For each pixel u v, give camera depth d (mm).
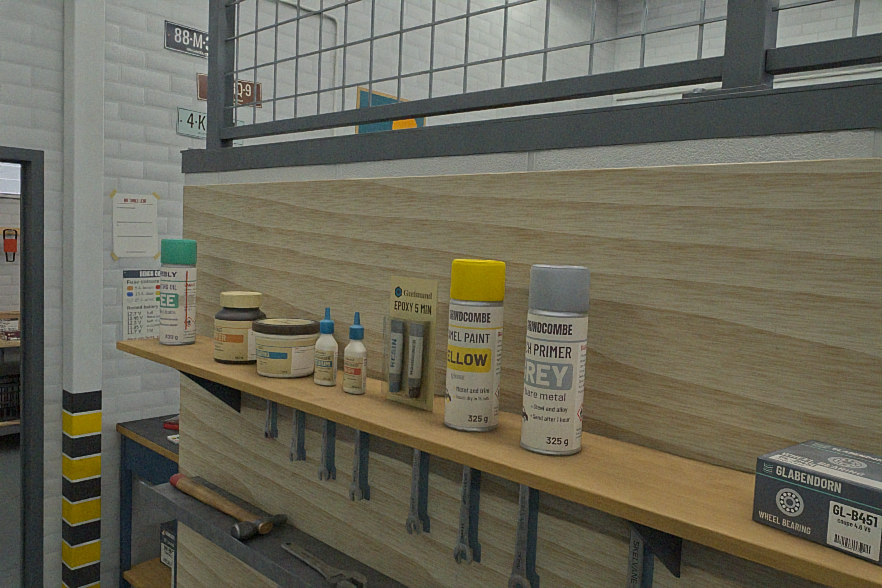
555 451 733
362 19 4214
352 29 4165
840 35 5150
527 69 5455
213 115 1556
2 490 4740
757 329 699
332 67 4080
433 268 1002
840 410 650
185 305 1319
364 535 1120
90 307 3067
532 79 5511
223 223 1392
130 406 3367
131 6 3218
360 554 1128
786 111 697
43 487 3107
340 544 1163
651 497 624
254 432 1333
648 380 780
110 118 3192
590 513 835
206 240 1440
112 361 3287
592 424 831
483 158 969
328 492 1181
